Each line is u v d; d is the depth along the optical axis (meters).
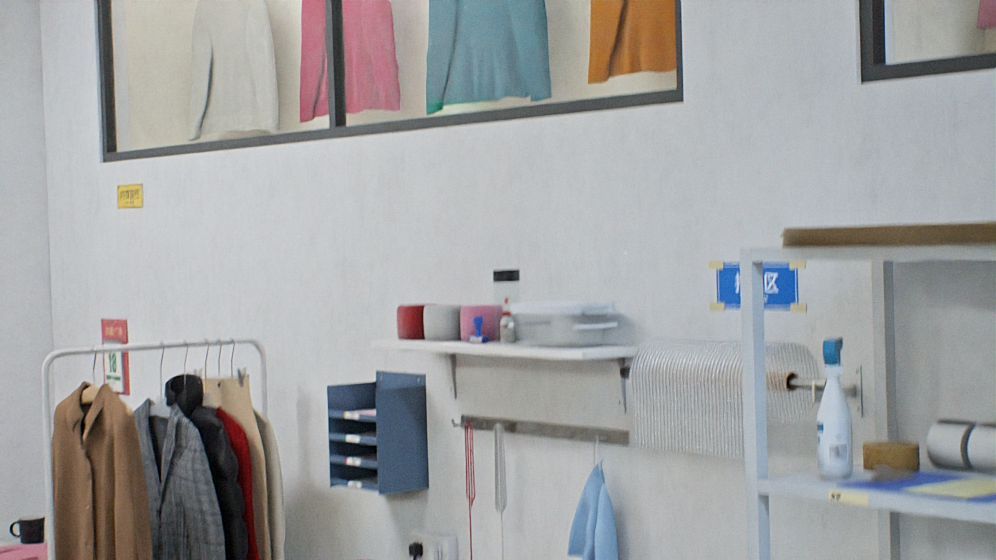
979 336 3.541
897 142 3.677
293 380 5.491
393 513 5.111
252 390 5.680
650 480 4.284
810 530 3.902
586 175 4.416
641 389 4.014
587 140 4.408
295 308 5.466
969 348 3.561
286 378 5.522
